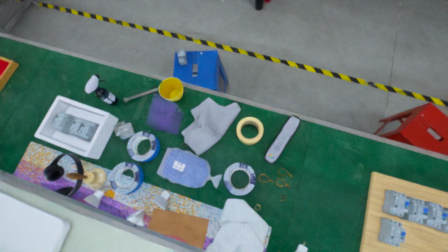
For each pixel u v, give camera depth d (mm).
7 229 520
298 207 818
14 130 971
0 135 968
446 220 701
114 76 1017
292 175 851
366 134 877
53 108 906
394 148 858
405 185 801
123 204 856
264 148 886
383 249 749
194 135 888
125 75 1015
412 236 754
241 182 855
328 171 848
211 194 849
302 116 913
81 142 922
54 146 939
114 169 856
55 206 533
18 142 953
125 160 904
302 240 787
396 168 837
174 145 910
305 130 897
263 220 801
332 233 788
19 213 529
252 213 807
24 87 1030
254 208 826
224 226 805
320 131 893
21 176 909
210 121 903
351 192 822
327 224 797
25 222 522
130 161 902
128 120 953
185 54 1332
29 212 528
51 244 505
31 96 1014
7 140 959
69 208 528
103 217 518
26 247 506
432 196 785
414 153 848
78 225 518
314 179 843
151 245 497
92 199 818
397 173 831
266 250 785
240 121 873
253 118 873
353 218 797
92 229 513
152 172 885
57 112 929
